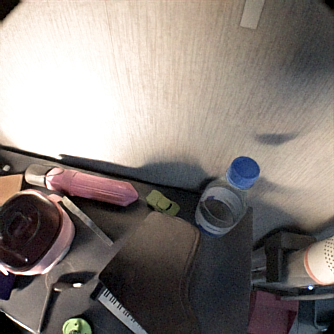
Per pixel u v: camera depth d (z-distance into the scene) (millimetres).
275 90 210
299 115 227
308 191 348
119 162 415
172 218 252
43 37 212
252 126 259
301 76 189
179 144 323
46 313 276
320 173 301
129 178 467
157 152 355
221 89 225
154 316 167
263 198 404
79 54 225
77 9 180
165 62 213
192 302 306
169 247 220
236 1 151
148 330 160
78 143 390
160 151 351
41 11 185
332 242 302
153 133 315
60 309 287
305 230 492
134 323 227
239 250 356
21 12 185
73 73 251
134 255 230
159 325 160
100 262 334
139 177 451
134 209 393
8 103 332
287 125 244
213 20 168
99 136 355
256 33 168
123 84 250
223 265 340
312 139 251
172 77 227
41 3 176
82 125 339
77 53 224
